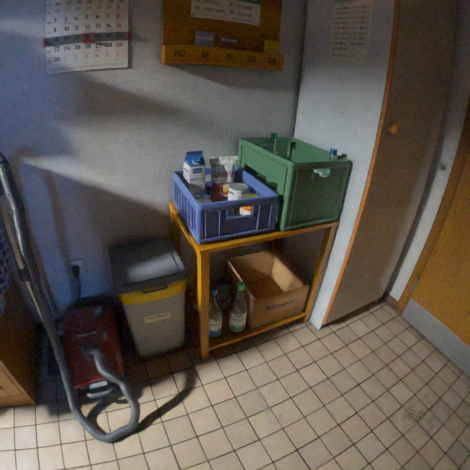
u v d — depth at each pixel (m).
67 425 0.861
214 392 1.088
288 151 1.347
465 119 0.972
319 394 1.085
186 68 0.996
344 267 1.187
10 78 0.726
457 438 0.792
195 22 0.903
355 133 0.996
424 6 0.692
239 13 0.944
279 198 1.028
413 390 1.058
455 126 1.035
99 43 0.811
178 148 1.149
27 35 0.681
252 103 1.186
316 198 1.048
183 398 1.052
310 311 1.430
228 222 0.948
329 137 1.128
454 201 1.104
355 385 1.116
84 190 1.056
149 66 0.935
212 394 1.079
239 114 1.187
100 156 1.022
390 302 1.572
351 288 1.312
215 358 1.246
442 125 1.098
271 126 1.283
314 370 1.198
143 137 1.063
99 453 0.792
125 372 1.131
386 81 0.812
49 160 0.936
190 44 0.942
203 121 1.136
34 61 0.741
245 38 1.011
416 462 0.748
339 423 0.958
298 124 1.293
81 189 1.048
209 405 1.033
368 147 0.955
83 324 1.073
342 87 0.995
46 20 0.682
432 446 0.793
